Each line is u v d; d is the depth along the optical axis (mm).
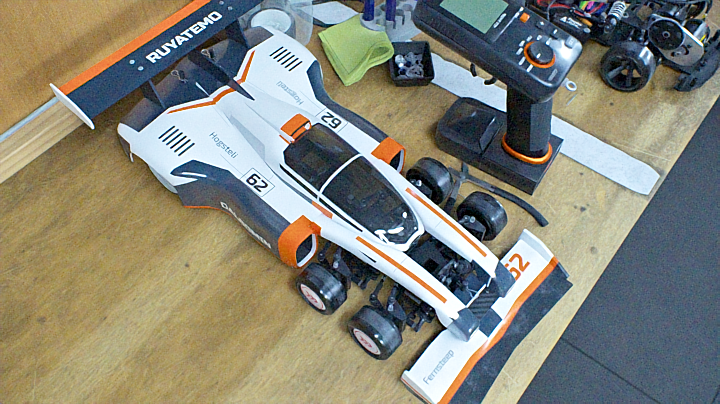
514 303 683
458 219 733
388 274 646
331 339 667
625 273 1580
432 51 899
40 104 789
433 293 630
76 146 797
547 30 672
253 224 681
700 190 1720
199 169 693
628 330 1499
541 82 640
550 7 924
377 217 657
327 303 646
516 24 668
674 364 1457
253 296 692
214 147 705
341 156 678
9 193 757
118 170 778
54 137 790
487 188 767
